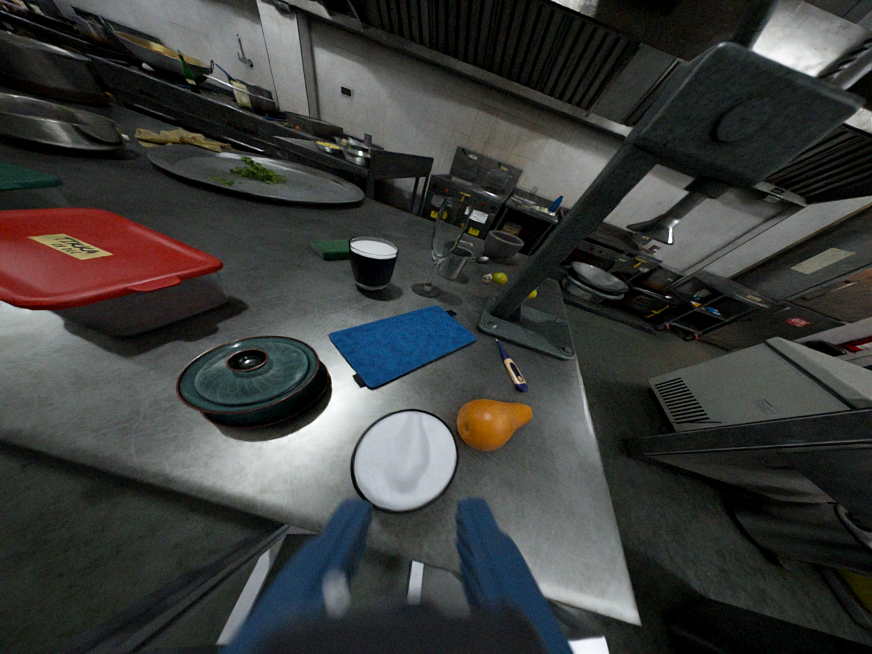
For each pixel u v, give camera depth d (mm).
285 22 1948
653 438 1188
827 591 1014
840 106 174
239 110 2024
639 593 819
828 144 1609
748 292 2218
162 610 209
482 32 1640
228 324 288
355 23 1829
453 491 221
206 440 197
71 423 181
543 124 2151
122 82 2081
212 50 2307
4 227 216
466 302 496
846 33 1086
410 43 1842
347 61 2135
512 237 745
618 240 2436
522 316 495
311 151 1459
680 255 2757
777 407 1095
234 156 757
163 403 208
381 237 628
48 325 229
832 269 2064
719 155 209
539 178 2491
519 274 389
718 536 1061
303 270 416
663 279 2585
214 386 175
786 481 1014
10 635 471
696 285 2867
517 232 2724
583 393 381
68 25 2147
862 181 1749
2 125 421
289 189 698
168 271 232
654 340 2550
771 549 1040
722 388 1324
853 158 1641
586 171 2347
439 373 326
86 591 530
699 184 240
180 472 178
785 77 170
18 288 177
